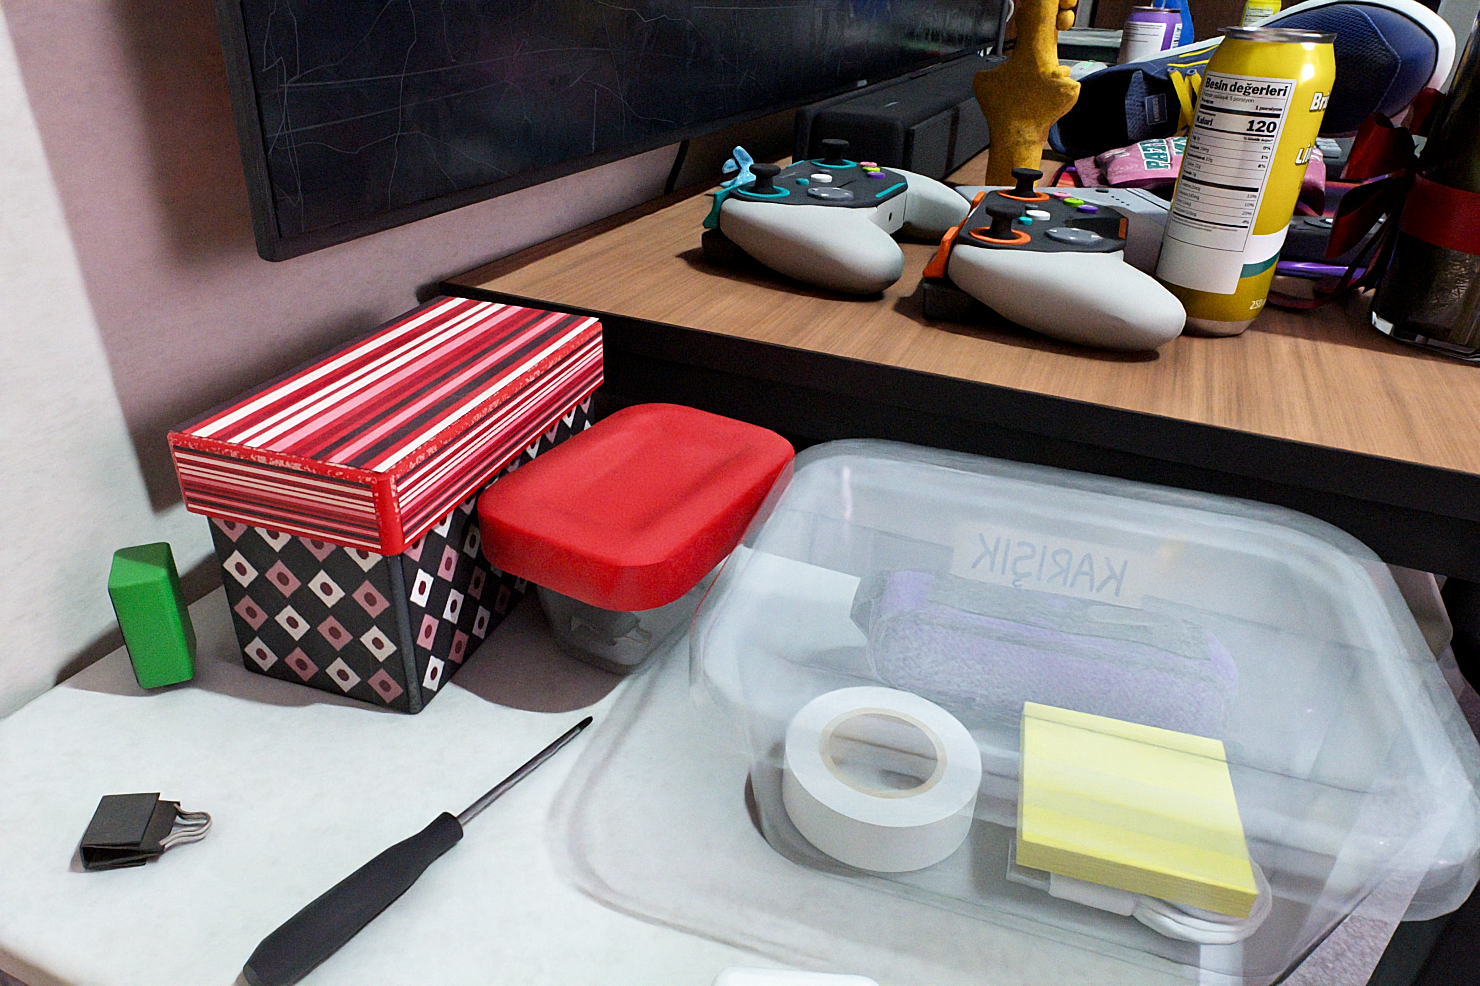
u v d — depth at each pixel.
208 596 0.408
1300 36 0.412
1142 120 0.811
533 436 0.387
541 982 0.262
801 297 0.506
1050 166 0.877
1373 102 0.721
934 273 0.476
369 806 0.312
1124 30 1.193
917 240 0.621
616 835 0.306
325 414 0.333
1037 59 0.691
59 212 0.344
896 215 0.571
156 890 0.282
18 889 0.281
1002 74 0.714
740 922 0.280
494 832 0.305
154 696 0.353
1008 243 0.454
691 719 0.354
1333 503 0.386
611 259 0.554
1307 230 0.592
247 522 0.324
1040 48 0.687
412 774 0.325
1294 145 0.430
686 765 0.334
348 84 0.344
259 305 0.429
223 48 0.306
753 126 0.882
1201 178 0.449
